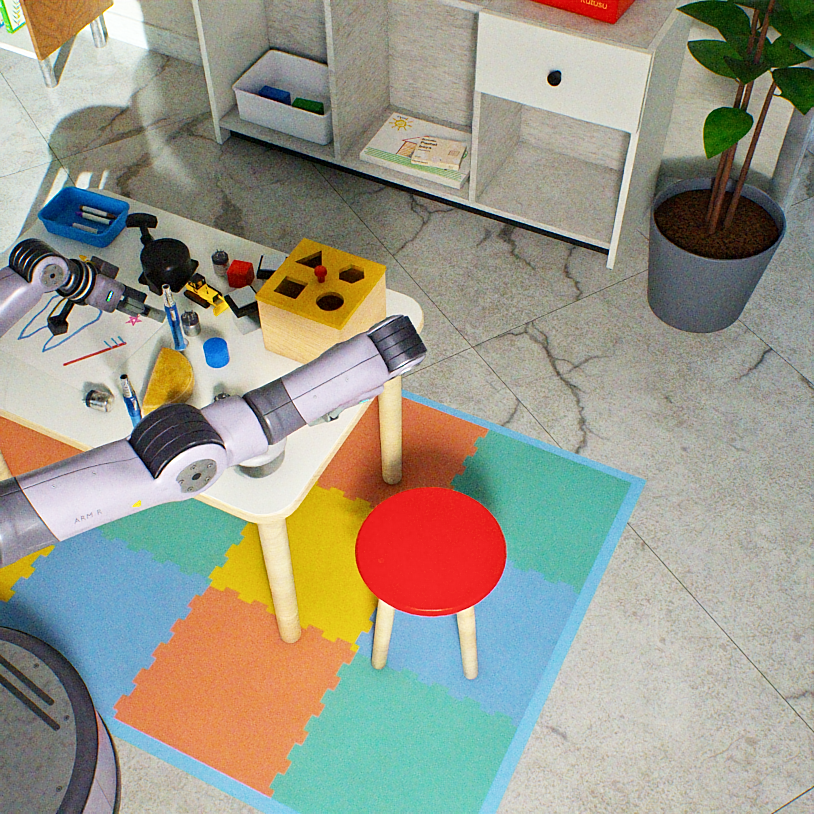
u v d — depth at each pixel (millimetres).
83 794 1726
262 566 2273
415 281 2827
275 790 1976
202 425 1288
